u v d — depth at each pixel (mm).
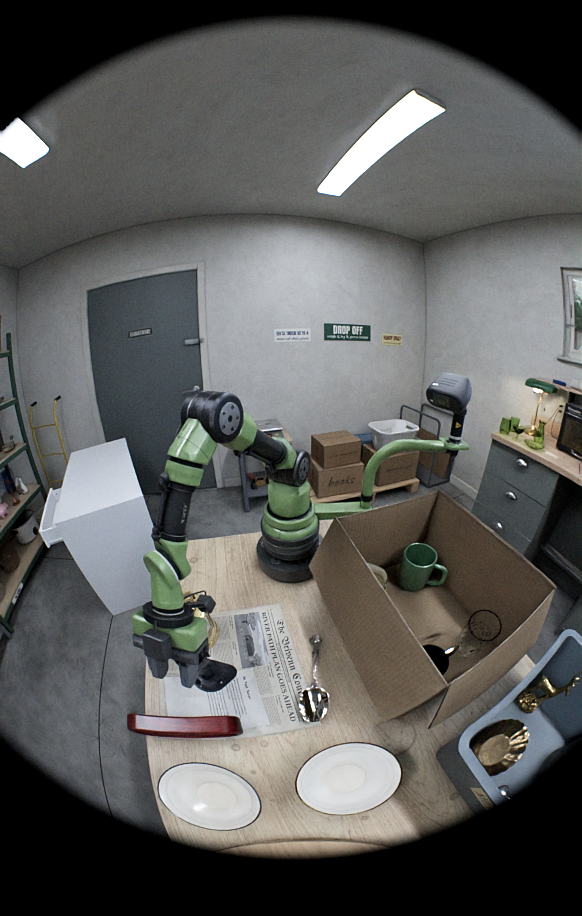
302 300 2173
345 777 138
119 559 1096
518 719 123
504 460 1275
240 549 688
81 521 935
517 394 1597
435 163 797
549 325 1156
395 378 2678
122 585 1125
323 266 2098
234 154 886
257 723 253
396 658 242
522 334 1428
